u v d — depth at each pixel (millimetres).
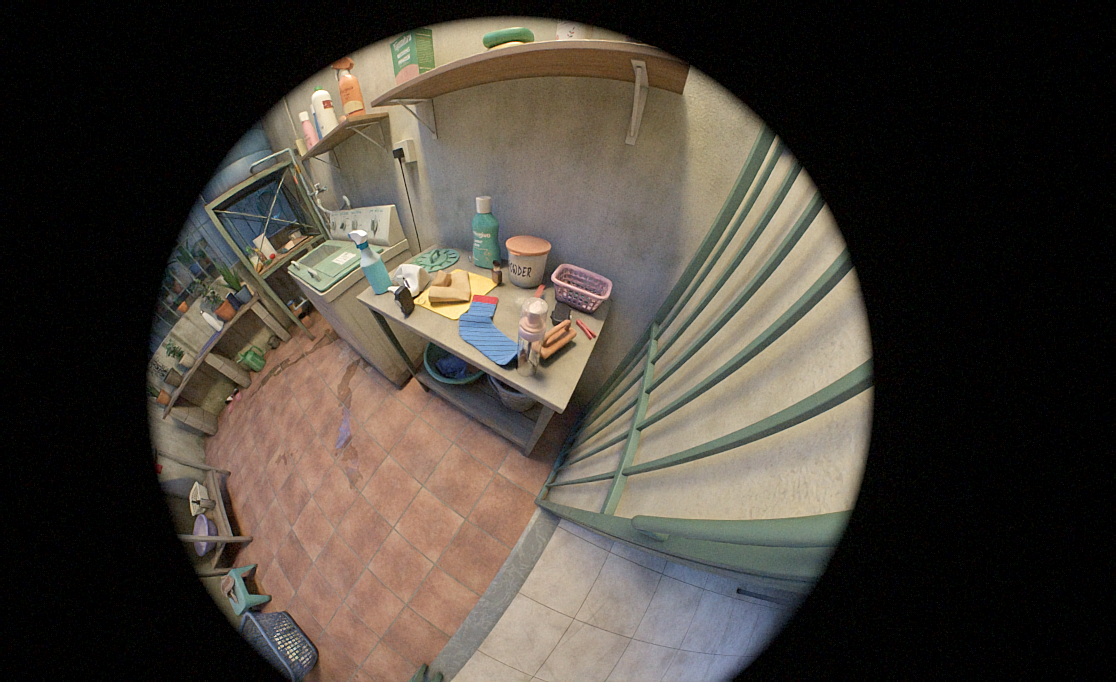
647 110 167
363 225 697
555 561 804
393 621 598
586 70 132
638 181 299
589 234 473
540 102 237
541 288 535
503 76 186
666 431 287
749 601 481
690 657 401
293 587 563
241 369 1186
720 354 213
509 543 852
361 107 259
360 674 379
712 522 65
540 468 1044
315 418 1128
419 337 1171
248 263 709
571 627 622
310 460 980
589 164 323
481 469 1037
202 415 822
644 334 539
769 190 110
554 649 561
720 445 127
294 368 1346
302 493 869
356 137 421
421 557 792
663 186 277
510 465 1051
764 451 100
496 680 466
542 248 493
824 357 59
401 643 537
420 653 521
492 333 479
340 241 849
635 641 537
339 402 1199
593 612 655
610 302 573
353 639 494
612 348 750
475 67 144
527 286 582
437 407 1207
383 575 720
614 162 292
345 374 1317
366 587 670
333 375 1311
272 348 1488
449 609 667
